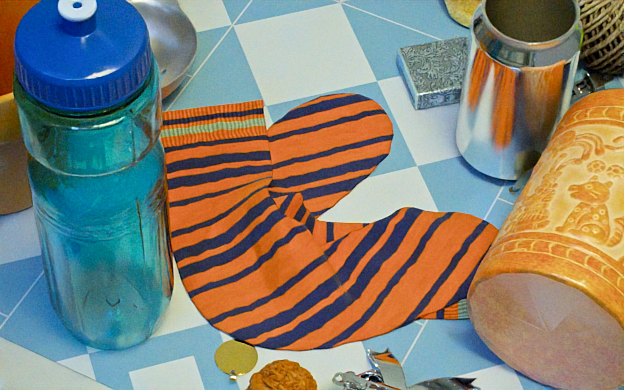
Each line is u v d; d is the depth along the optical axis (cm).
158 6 108.7
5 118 90.0
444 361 94.4
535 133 98.6
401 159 103.8
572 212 88.4
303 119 105.5
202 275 97.4
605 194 89.0
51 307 96.3
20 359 94.1
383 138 104.5
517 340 91.3
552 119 98.4
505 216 101.1
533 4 99.2
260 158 103.0
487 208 101.5
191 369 93.7
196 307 96.4
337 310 95.2
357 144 104.2
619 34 104.7
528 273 86.6
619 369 88.8
